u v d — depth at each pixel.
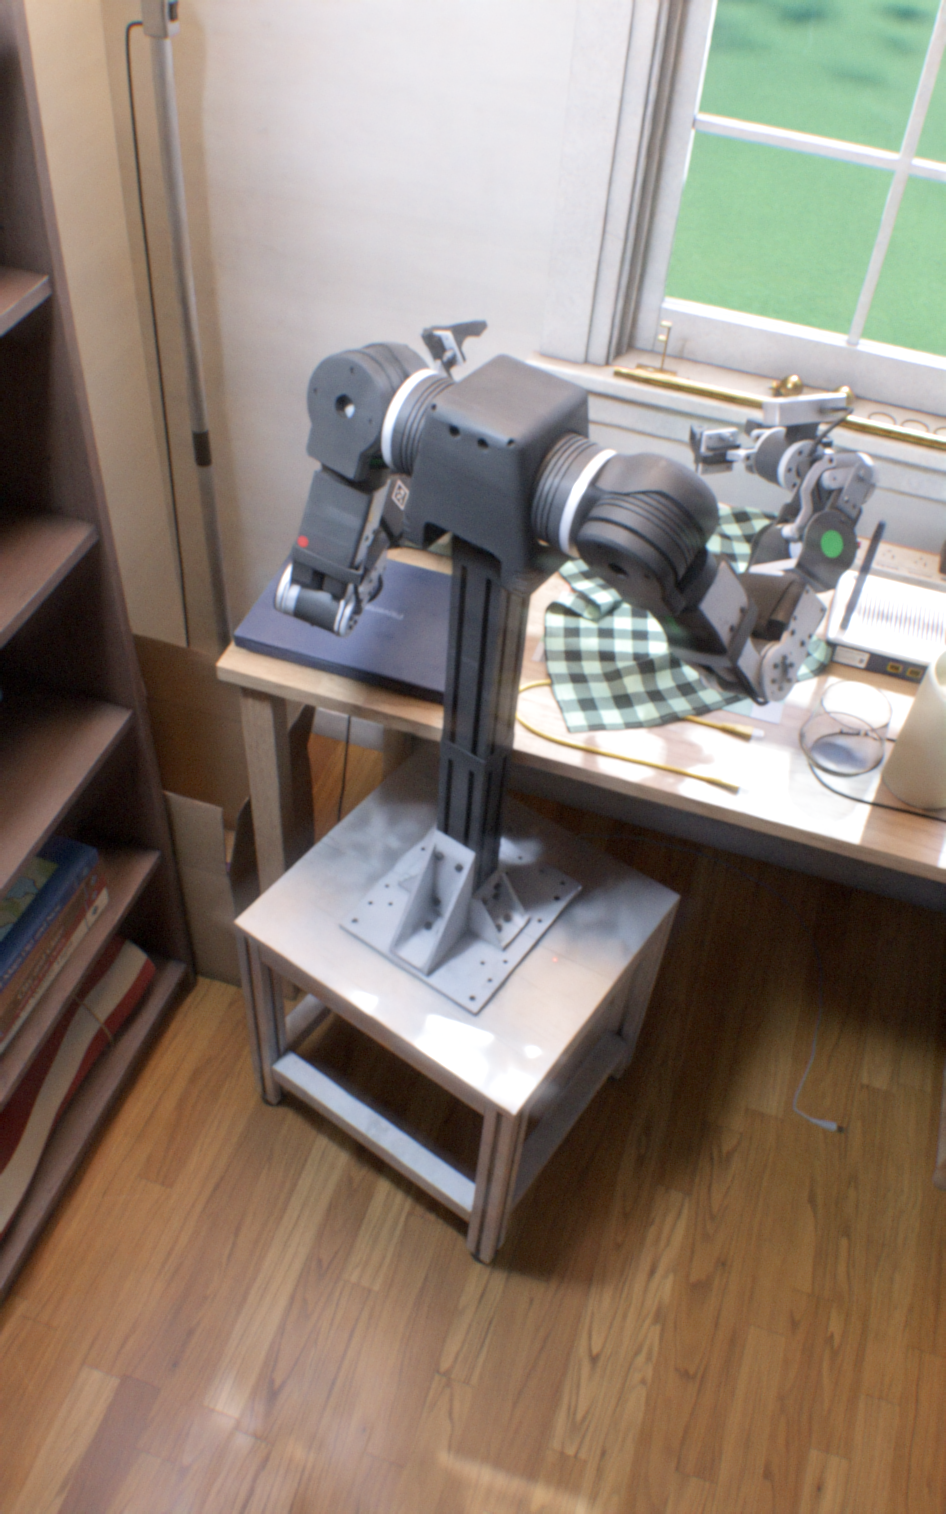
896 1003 2.176
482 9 1.492
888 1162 1.976
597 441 1.863
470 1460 1.652
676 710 1.532
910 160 1.518
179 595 2.377
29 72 1.049
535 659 1.586
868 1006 2.168
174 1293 1.773
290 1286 1.790
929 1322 1.809
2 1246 1.713
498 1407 1.699
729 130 1.562
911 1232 1.901
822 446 1.396
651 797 1.466
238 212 1.784
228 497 2.167
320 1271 1.807
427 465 1.132
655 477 1.058
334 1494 1.613
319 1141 1.939
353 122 1.641
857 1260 1.867
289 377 1.955
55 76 1.583
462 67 1.549
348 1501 1.608
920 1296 1.835
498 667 1.301
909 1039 2.129
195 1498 1.597
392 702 1.519
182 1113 1.956
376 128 1.638
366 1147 1.937
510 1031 1.550
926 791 1.436
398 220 1.719
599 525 1.067
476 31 1.513
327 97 1.628
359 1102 1.836
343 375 1.164
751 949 2.232
